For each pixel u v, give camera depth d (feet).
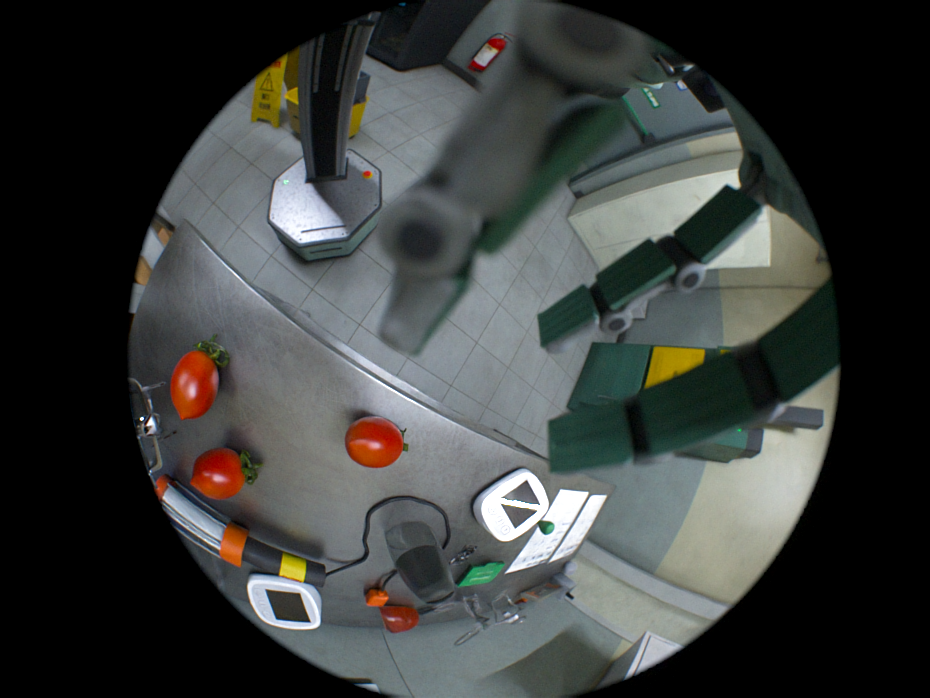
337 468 0.666
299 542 0.518
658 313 6.839
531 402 5.226
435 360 3.823
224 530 0.249
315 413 0.627
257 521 0.418
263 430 0.504
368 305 3.125
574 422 0.218
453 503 0.965
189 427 0.286
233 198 1.433
